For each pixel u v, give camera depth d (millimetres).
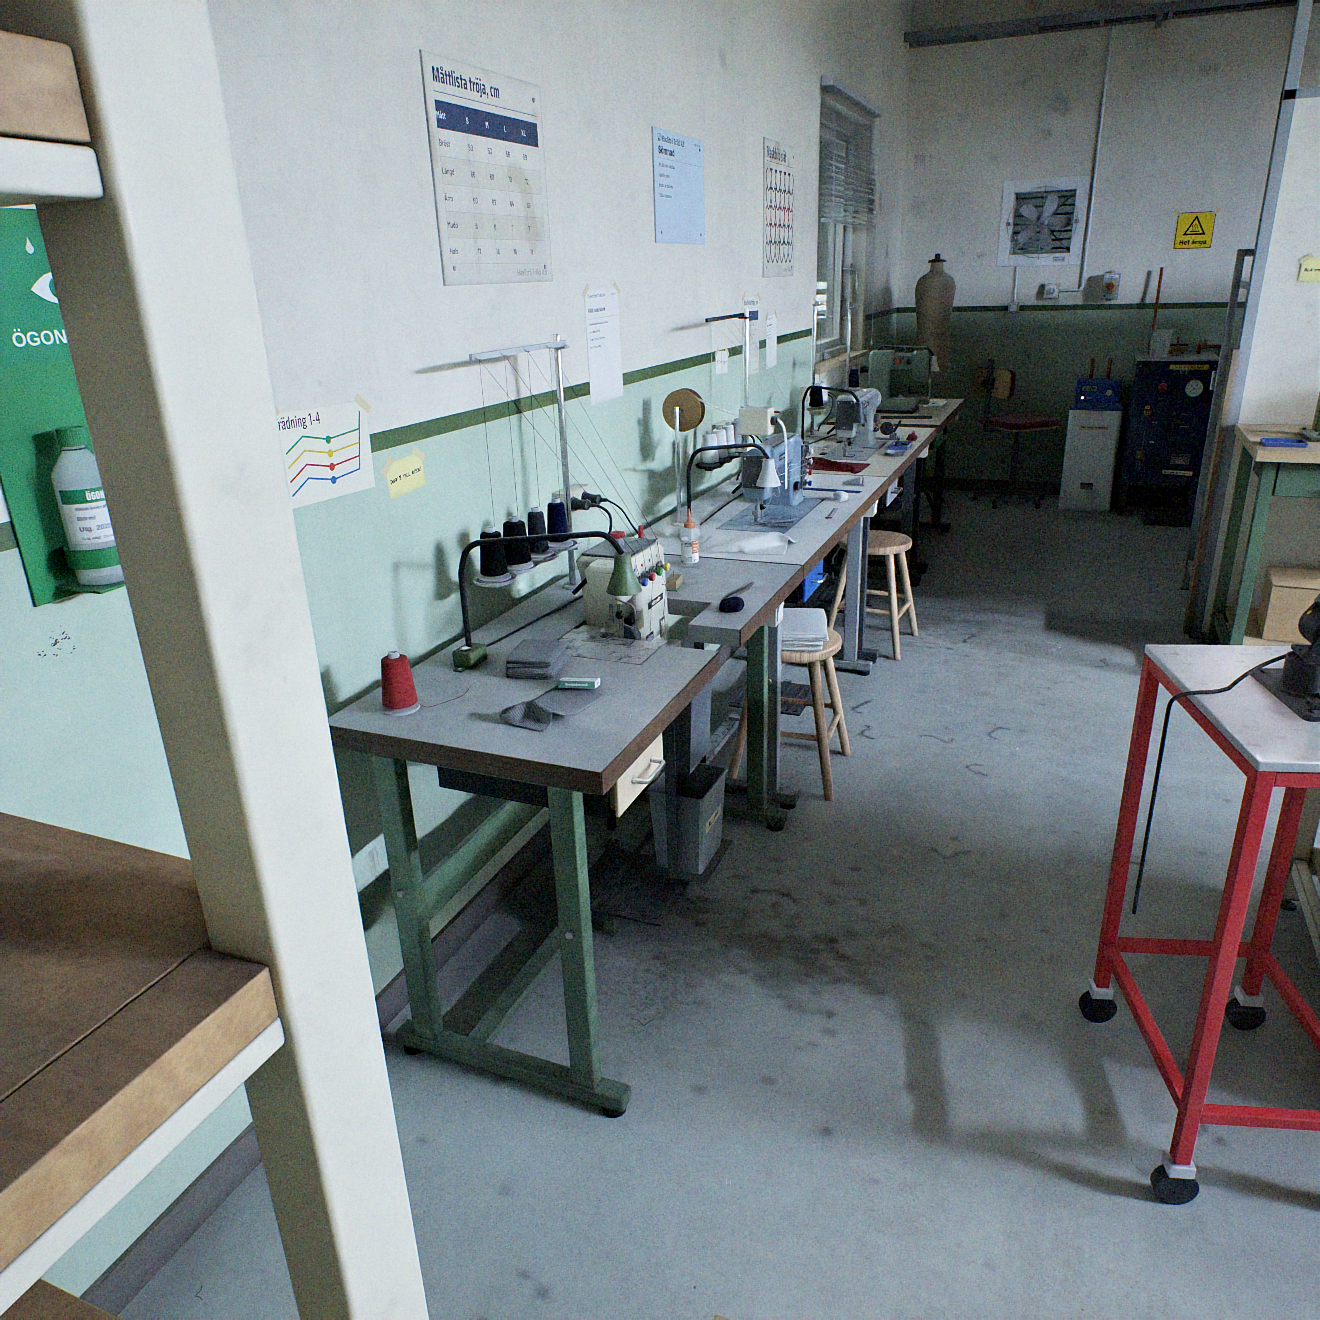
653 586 2163
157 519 292
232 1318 1517
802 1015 2094
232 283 293
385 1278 428
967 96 6062
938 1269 1556
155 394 276
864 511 3242
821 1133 1807
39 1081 298
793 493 3195
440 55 1916
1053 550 5384
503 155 2152
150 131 263
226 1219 1678
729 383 3694
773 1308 1506
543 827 2683
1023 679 3738
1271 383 3675
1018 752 3184
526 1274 1569
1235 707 1511
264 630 320
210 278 286
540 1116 1864
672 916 2430
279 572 324
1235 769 3036
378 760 1771
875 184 5613
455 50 1966
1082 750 3184
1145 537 5576
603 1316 1502
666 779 2129
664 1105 1879
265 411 310
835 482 3538
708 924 2395
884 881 2540
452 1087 1937
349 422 1800
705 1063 1976
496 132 2118
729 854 2680
